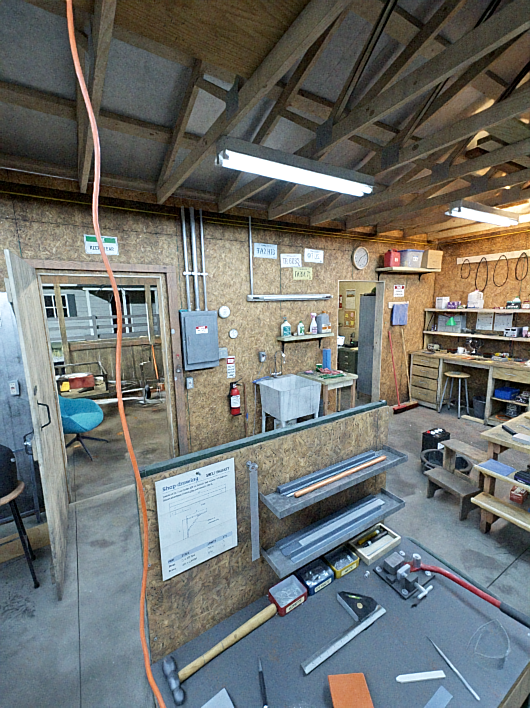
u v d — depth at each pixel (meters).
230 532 0.927
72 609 1.929
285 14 1.133
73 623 1.847
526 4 1.092
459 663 0.851
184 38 1.225
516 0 1.113
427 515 2.663
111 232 2.780
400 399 5.402
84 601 1.975
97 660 1.659
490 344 4.824
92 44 1.219
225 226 3.320
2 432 2.577
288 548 1.014
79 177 2.511
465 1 1.790
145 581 0.777
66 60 1.822
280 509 0.920
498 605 0.939
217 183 3.065
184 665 0.853
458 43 1.268
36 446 1.786
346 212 3.385
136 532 2.532
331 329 4.329
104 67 1.244
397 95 1.496
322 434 1.080
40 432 1.843
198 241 3.192
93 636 1.773
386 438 1.276
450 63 1.297
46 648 1.726
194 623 0.911
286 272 3.806
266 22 1.162
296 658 0.863
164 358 3.249
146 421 4.838
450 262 5.182
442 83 1.922
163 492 0.800
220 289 3.388
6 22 1.623
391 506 1.217
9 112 2.058
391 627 0.938
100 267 2.737
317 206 3.815
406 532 2.476
